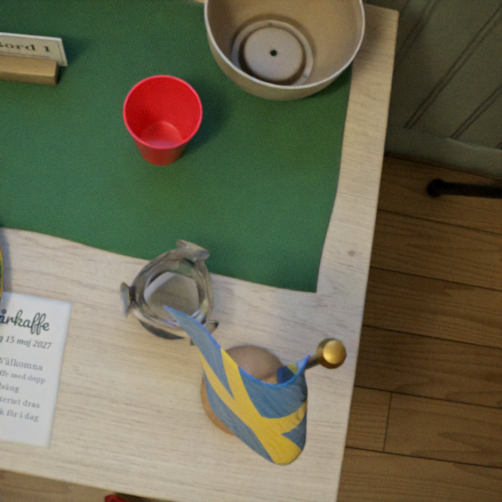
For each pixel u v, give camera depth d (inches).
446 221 65.92
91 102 34.55
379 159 35.47
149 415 32.07
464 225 66.02
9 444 31.21
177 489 31.56
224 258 33.69
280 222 34.30
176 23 35.74
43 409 31.65
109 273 33.12
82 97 34.56
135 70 35.08
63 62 33.87
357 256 34.41
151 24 35.61
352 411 61.77
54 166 33.77
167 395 32.32
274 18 35.94
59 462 31.28
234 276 33.58
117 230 33.45
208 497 31.63
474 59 49.80
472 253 65.58
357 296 34.04
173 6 35.91
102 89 34.73
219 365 20.45
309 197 34.66
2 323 32.17
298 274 33.89
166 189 34.08
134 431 31.87
